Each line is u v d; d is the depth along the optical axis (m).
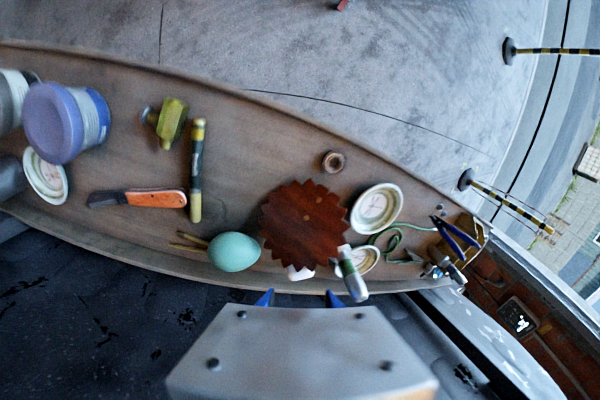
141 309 0.194
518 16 0.691
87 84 0.112
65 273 0.151
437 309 0.384
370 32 0.781
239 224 0.253
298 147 0.214
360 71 0.897
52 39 0.337
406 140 1.189
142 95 0.141
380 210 0.285
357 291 0.182
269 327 0.090
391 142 1.175
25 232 0.137
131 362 0.123
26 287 0.091
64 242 0.191
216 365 0.054
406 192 0.289
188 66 0.710
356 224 0.277
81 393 0.061
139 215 0.210
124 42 0.536
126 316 0.170
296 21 0.705
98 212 0.189
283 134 0.202
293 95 0.917
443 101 1.073
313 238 0.217
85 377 0.076
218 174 0.210
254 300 0.318
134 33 0.532
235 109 0.177
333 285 0.360
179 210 0.221
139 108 0.147
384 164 0.251
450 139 1.260
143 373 0.121
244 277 0.291
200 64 0.722
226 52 0.723
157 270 0.225
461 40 0.832
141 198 0.186
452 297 0.578
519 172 1.843
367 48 0.830
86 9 0.353
